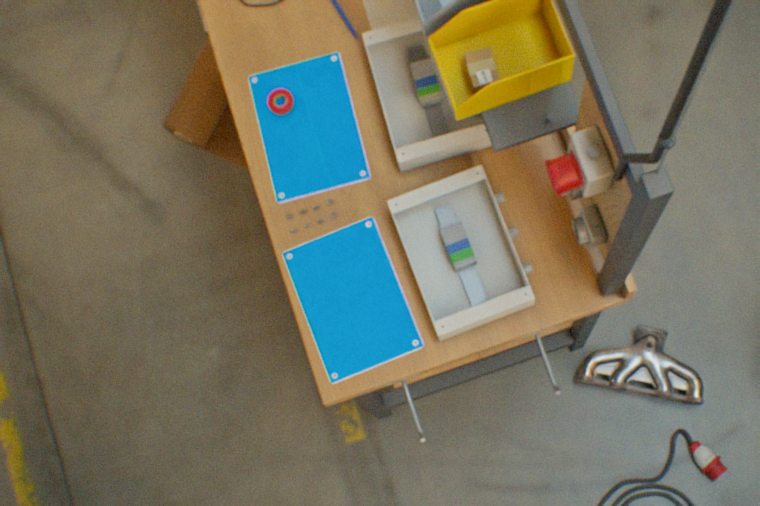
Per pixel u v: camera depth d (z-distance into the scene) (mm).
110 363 3336
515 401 3309
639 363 3253
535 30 2241
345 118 2547
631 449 3281
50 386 3323
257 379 3325
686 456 3276
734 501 3251
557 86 2225
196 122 3339
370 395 2762
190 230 3409
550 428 3294
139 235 3408
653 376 3249
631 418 3298
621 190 1966
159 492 3265
